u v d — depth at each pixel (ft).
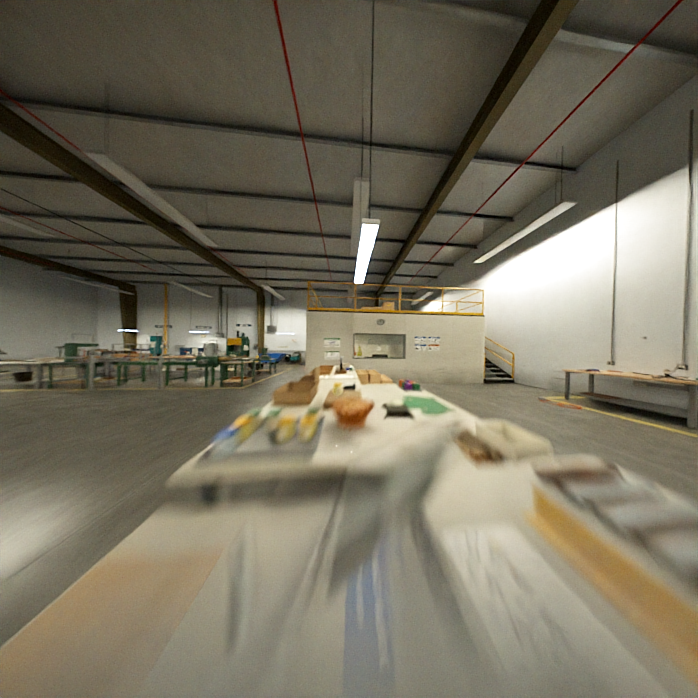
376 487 0.407
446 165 12.964
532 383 15.812
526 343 16.398
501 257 19.209
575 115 10.131
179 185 14.806
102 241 22.894
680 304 8.889
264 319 40.980
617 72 8.550
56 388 13.143
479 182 14.256
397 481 0.435
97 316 37.667
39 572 2.510
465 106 9.804
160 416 8.120
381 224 19.205
